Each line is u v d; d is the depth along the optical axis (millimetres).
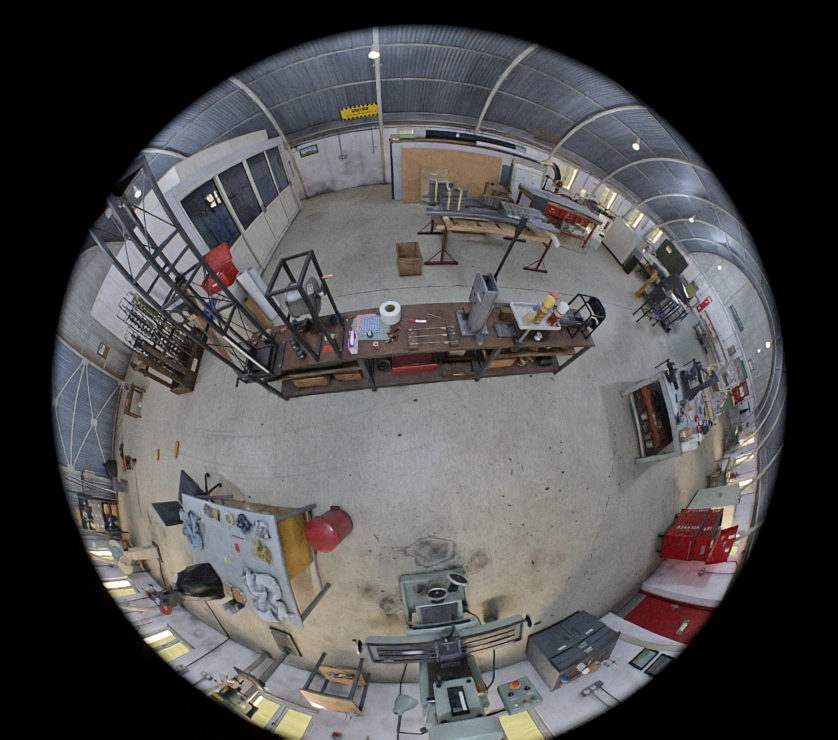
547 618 1267
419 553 1657
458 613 935
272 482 1807
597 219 2599
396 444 2000
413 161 2743
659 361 2541
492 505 1820
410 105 1632
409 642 731
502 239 3221
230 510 1028
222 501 1500
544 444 2018
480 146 2595
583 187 3499
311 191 3968
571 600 1327
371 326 1527
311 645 1078
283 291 782
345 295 2594
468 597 1476
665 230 3135
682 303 1976
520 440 2032
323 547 1270
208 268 612
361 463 1930
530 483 1886
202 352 2293
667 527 1440
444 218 2093
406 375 2084
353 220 3361
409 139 2427
